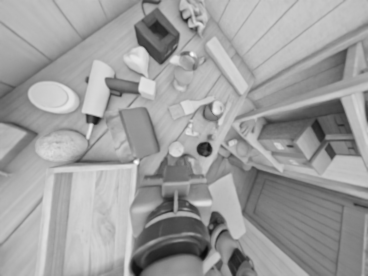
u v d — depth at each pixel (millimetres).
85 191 214
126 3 260
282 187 1405
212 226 499
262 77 480
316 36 304
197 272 57
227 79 407
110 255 229
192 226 70
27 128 190
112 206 232
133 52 229
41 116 198
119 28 257
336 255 845
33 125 193
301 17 290
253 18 339
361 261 755
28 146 190
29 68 189
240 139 1046
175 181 95
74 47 220
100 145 235
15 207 182
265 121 682
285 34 332
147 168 276
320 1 256
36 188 192
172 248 64
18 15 149
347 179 778
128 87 233
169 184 92
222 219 538
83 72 226
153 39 244
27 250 186
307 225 1050
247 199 1680
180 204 86
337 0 245
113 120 131
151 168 280
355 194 891
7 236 178
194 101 329
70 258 202
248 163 1052
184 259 58
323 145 500
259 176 1747
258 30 356
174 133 311
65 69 214
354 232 836
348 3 241
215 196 577
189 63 260
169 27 262
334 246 873
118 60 254
